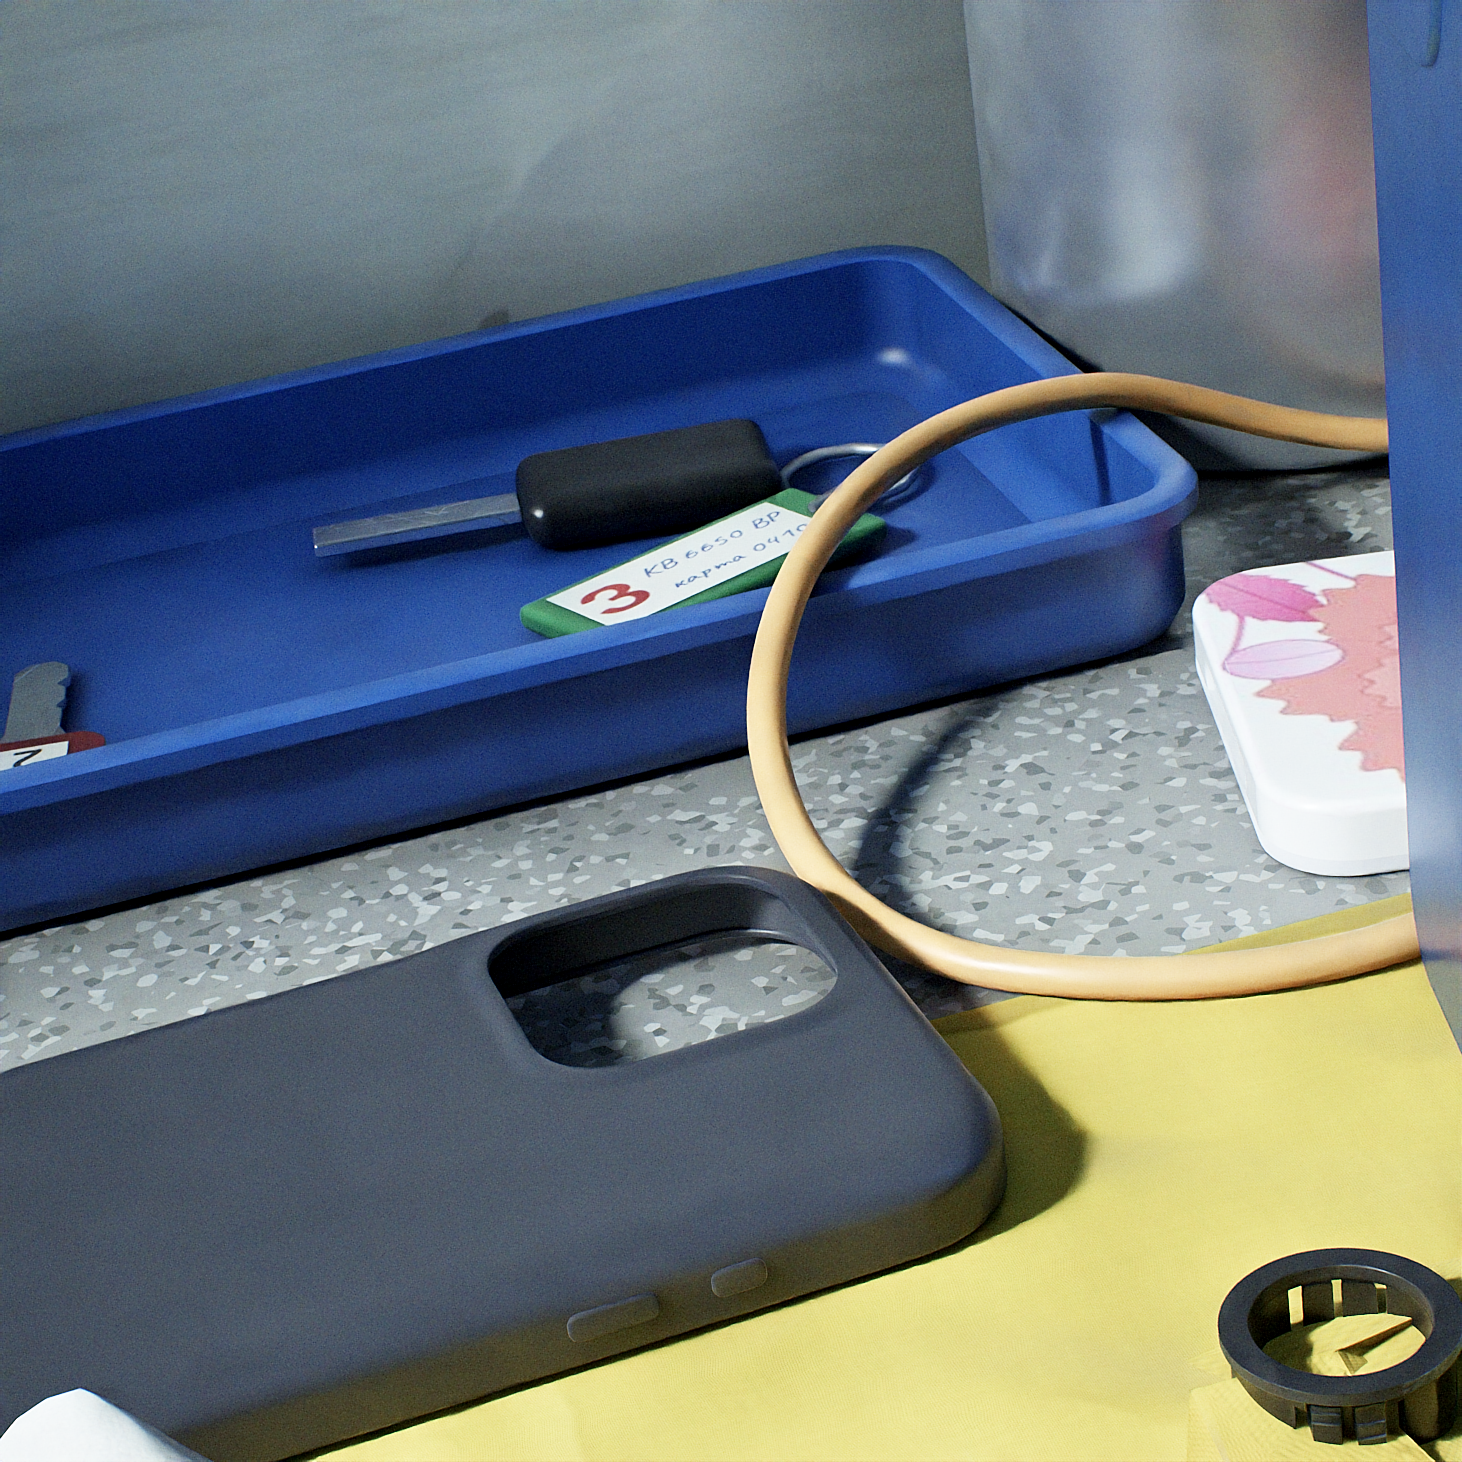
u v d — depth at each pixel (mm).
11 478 586
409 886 481
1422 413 377
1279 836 454
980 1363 369
